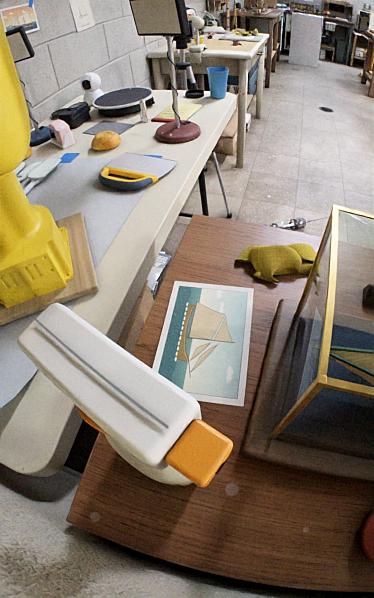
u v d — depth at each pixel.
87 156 0.705
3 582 0.102
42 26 0.720
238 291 0.385
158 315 0.371
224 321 0.361
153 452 0.079
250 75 2.231
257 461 0.273
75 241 0.505
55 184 0.640
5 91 0.201
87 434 1.049
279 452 0.257
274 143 2.141
